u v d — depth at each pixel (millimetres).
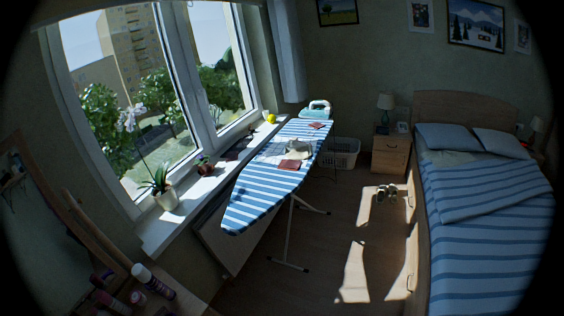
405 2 1264
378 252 1288
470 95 1337
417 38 1409
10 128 206
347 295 1068
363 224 1554
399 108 1888
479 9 846
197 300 529
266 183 918
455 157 1151
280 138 1291
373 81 1892
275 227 1728
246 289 1238
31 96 265
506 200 674
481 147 1143
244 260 1310
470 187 899
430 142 1384
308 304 1074
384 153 1878
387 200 1710
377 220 1549
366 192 1870
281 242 1574
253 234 1405
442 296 510
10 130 207
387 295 979
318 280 1218
